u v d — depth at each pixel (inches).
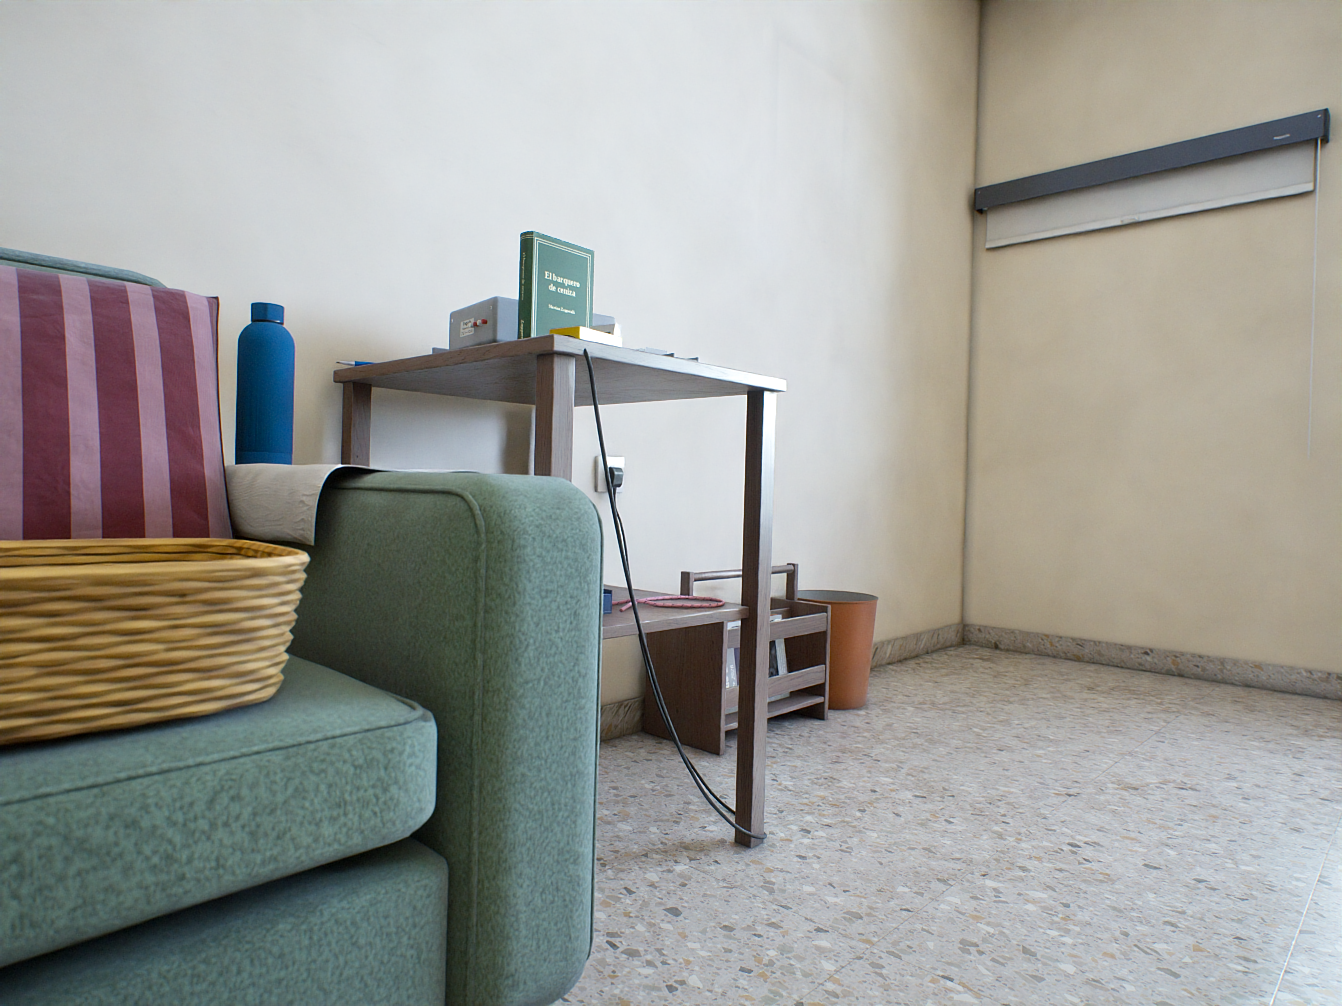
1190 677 111.60
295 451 56.11
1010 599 128.40
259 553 26.64
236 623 21.66
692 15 83.74
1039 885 50.47
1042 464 125.46
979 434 132.08
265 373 43.29
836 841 56.03
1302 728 87.78
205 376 37.12
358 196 58.88
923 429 122.26
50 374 31.94
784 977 40.17
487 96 66.44
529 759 27.23
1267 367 106.73
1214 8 111.26
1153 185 115.23
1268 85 107.10
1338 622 101.53
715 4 86.25
